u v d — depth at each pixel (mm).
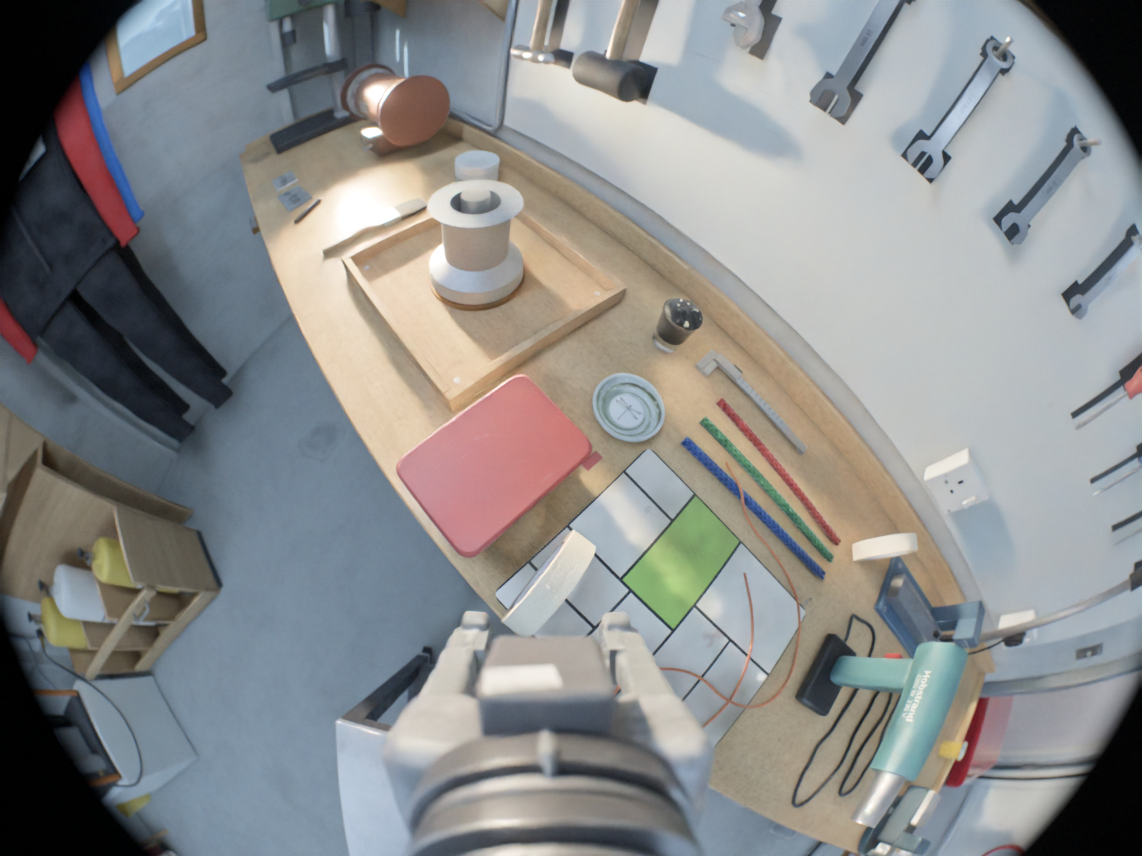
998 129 102
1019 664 278
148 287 470
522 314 494
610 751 54
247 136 620
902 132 198
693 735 66
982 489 300
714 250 494
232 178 680
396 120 518
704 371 517
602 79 347
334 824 527
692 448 452
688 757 60
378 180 591
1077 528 160
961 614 343
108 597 319
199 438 1015
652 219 557
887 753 163
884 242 299
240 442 1077
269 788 503
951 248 233
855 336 402
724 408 494
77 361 265
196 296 802
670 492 429
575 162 579
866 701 344
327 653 875
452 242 402
